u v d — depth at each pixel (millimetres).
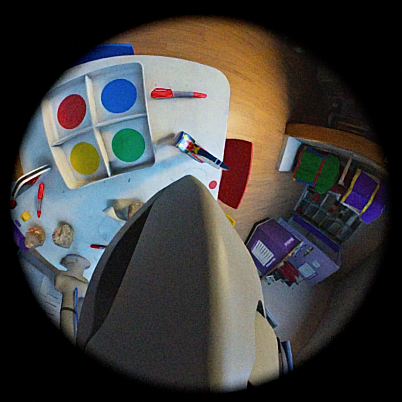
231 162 422
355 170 596
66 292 129
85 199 186
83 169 153
